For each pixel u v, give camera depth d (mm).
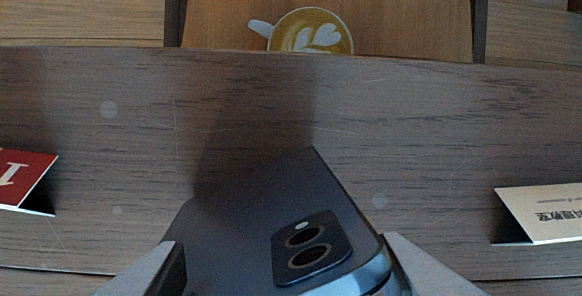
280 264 115
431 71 262
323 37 457
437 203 273
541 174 274
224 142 260
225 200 217
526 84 266
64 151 255
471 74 263
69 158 256
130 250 265
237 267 128
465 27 528
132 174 260
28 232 260
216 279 126
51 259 263
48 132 253
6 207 211
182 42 513
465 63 263
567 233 234
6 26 920
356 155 266
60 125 253
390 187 269
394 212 272
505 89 266
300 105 260
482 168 271
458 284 94
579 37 997
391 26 523
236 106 258
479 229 277
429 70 262
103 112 254
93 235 263
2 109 250
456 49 531
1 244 260
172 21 529
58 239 262
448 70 262
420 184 270
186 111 257
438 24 526
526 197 264
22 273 264
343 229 122
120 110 254
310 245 119
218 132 259
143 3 933
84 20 930
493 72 264
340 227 122
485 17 549
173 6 527
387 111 263
